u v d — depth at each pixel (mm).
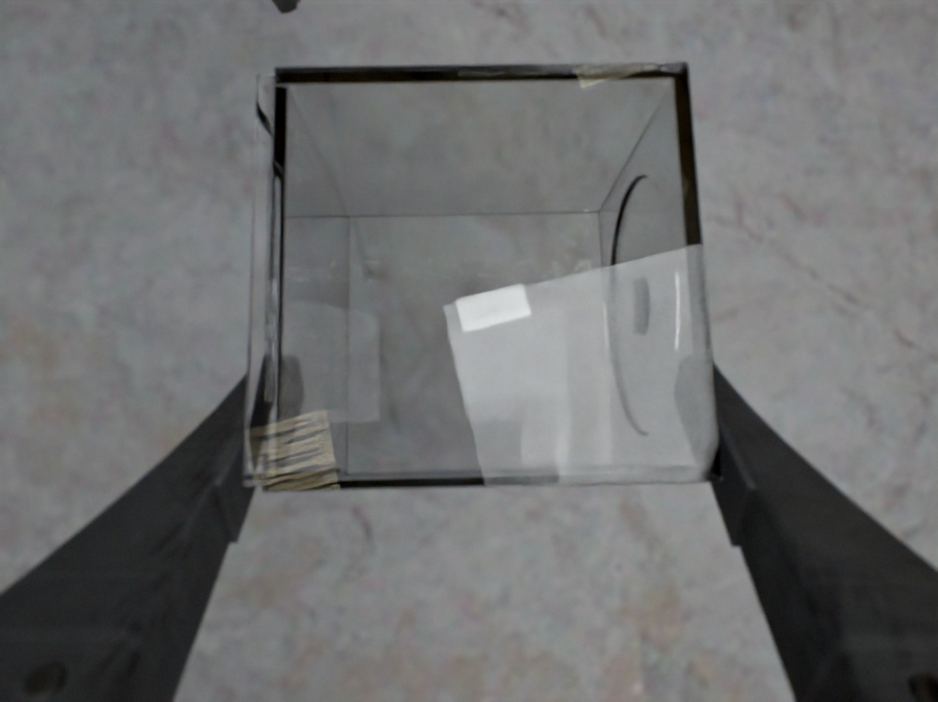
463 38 379
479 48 380
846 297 398
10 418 355
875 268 400
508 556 378
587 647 381
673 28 390
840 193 398
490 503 377
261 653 365
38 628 83
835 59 399
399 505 373
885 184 401
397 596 372
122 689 79
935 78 405
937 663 78
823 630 84
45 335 357
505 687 377
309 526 368
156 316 362
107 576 89
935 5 405
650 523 386
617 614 383
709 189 391
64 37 360
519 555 378
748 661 390
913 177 403
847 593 86
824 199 398
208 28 367
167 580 90
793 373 394
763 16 395
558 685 380
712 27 393
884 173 401
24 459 355
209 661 363
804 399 395
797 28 397
